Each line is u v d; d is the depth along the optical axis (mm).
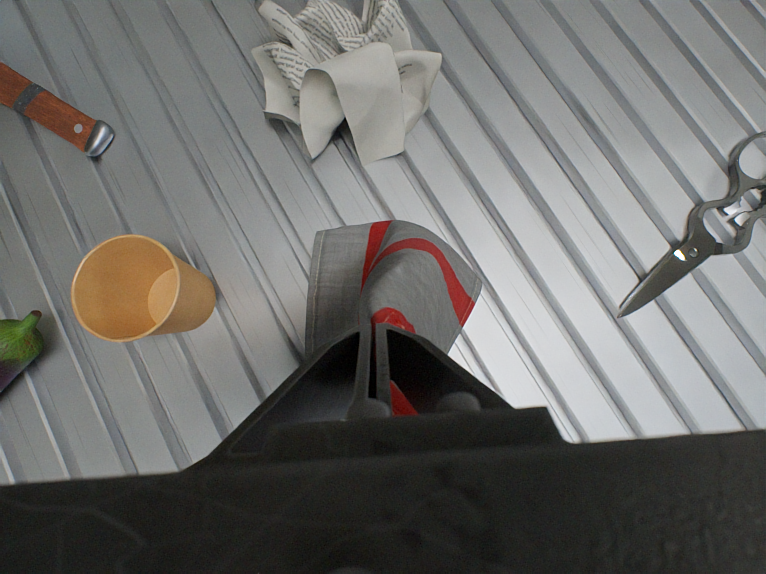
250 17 303
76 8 308
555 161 291
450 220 273
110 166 284
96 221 277
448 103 287
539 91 288
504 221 272
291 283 267
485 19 299
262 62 277
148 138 287
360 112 245
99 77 298
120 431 265
